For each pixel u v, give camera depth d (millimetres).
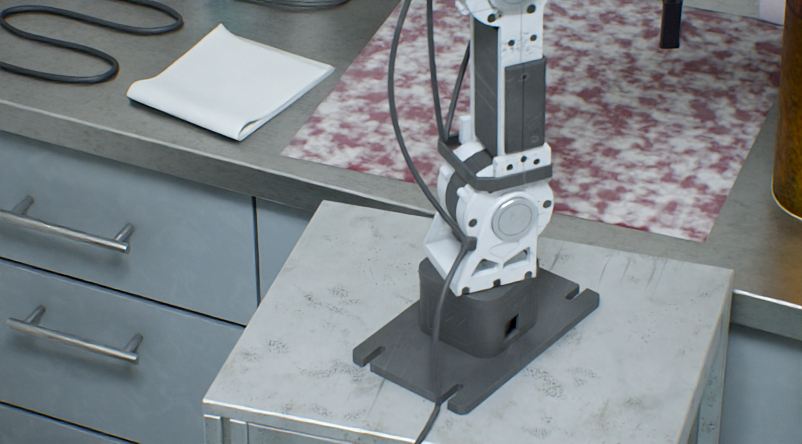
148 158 2461
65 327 2693
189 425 2690
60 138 2501
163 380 2669
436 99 1996
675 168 2395
